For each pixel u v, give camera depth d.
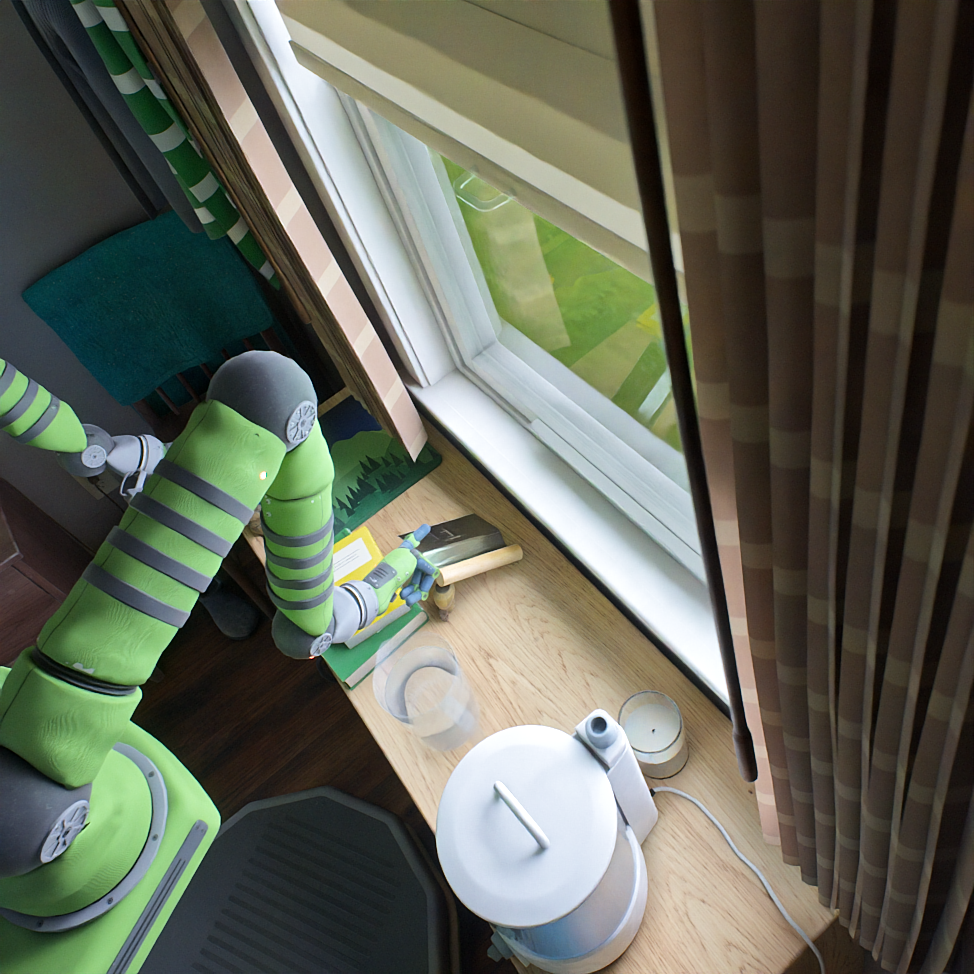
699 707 1.205
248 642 2.378
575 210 0.721
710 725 1.187
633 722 1.160
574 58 0.595
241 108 1.069
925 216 0.274
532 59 0.640
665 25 0.320
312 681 2.249
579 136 0.649
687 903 1.071
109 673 0.778
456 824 0.939
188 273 2.126
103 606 0.781
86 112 1.744
